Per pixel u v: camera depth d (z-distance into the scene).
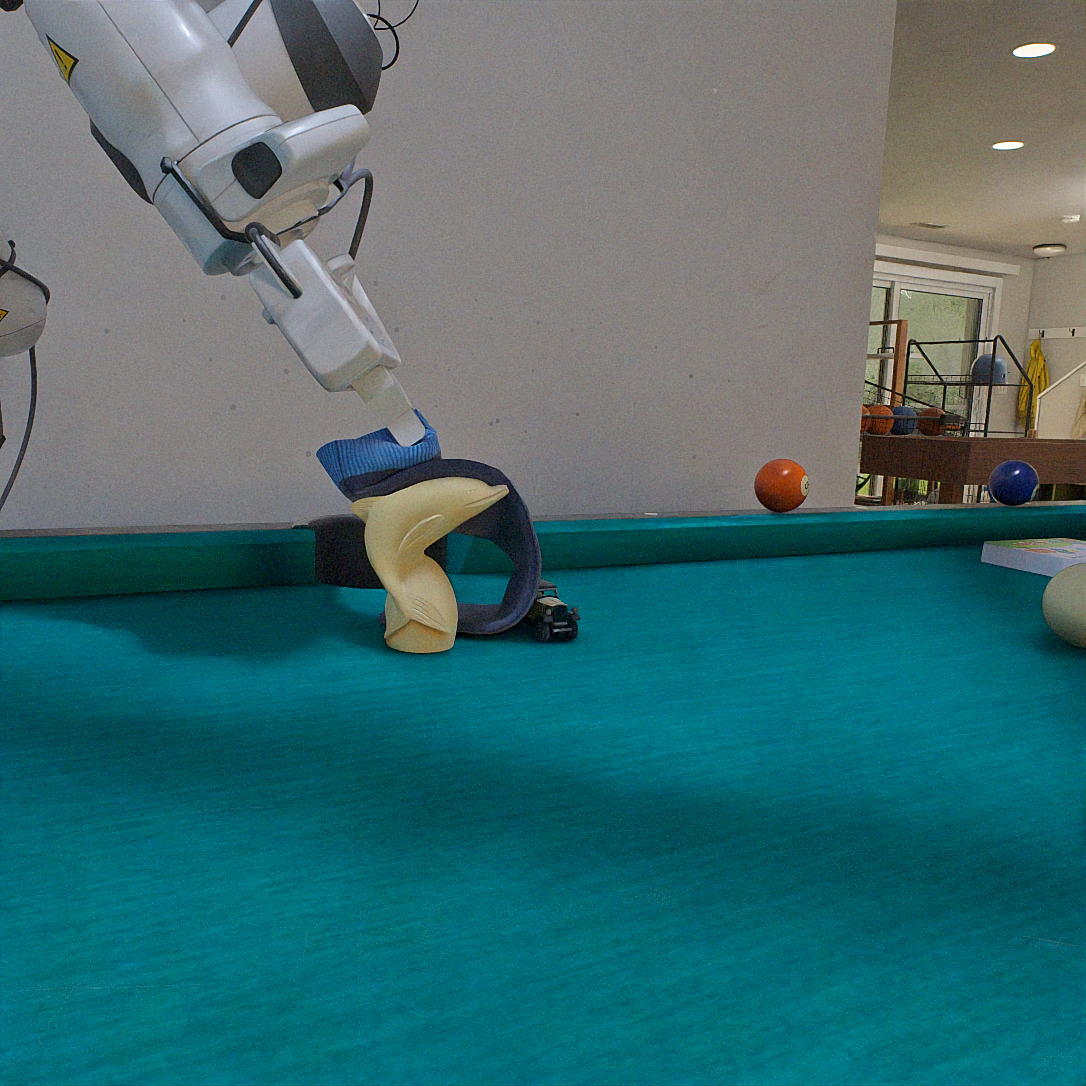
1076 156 5.438
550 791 0.376
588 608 0.712
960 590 0.842
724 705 0.493
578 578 0.831
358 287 0.659
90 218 1.600
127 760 0.391
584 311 2.071
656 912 0.290
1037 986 0.259
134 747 0.406
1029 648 0.640
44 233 1.572
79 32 0.512
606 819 0.353
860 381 2.486
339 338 0.490
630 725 0.457
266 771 0.386
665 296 2.164
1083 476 3.927
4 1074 0.212
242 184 0.515
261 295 0.489
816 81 2.278
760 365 2.322
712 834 0.344
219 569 0.720
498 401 2.005
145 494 1.704
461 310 1.936
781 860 0.326
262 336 1.760
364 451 0.574
